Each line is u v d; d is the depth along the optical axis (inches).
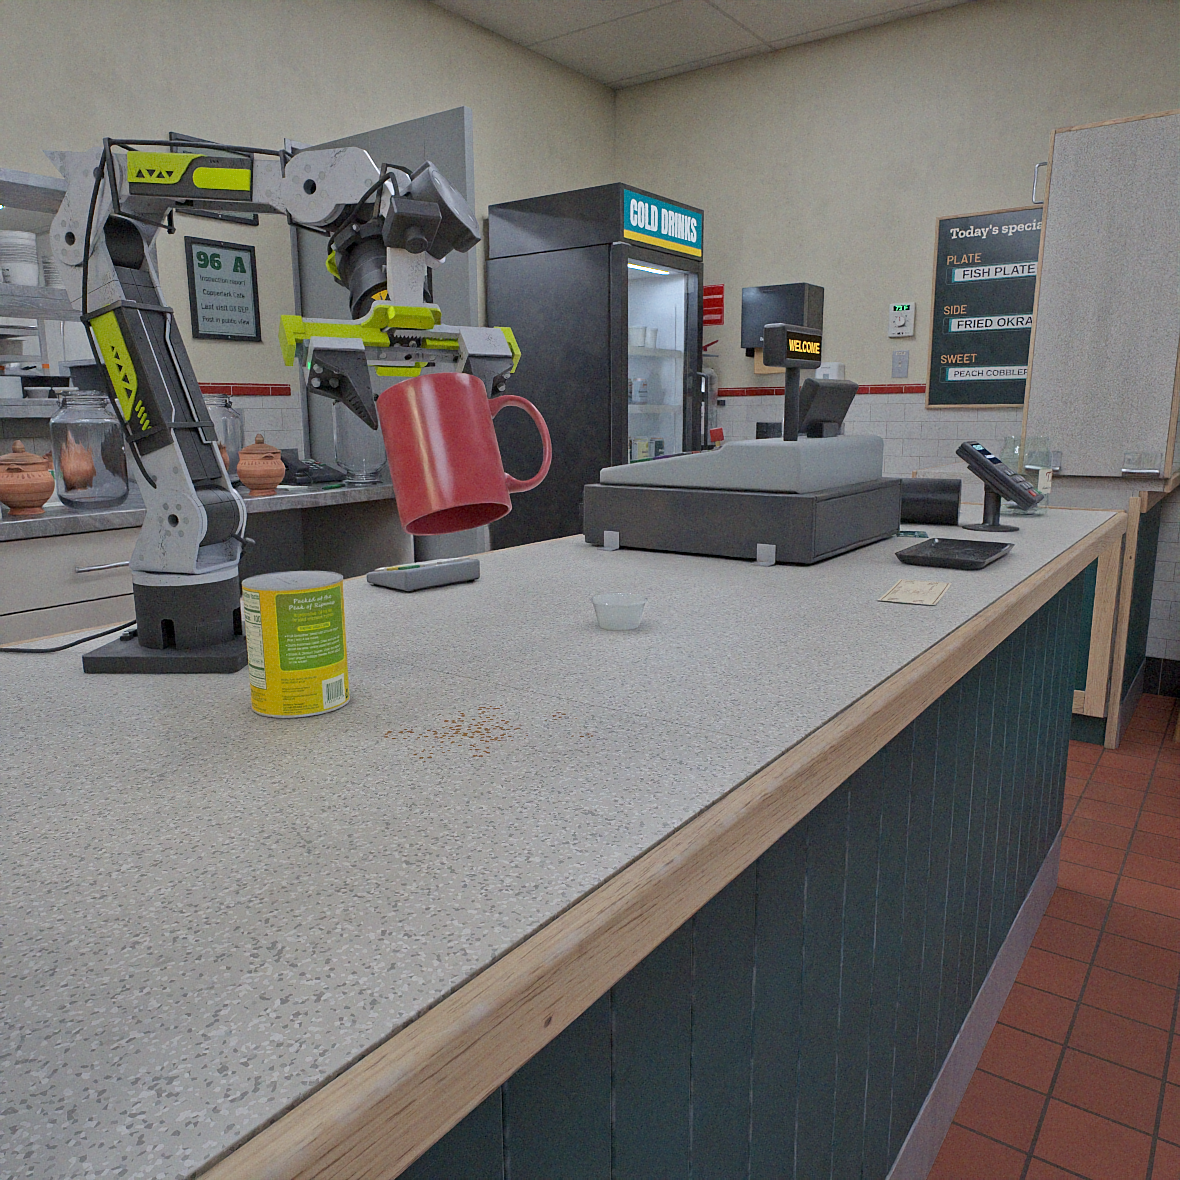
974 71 145.84
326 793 22.54
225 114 117.92
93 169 31.59
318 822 20.96
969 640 37.67
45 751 25.49
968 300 151.02
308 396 132.58
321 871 18.73
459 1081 14.11
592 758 24.65
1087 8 135.93
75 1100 12.55
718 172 173.39
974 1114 59.35
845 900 37.25
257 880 18.39
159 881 18.38
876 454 63.77
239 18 118.11
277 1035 13.82
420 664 33.87
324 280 126.80
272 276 125.79
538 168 167.36
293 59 124.96
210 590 34.04
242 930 16.62
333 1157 12.16
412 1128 13.36
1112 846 95.11
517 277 153.46
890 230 156.98
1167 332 112.04
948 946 53.20
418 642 37.08
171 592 33.44
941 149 150.38
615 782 23.05
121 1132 11.99
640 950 18.24
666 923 19.01
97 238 32.19
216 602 34.28
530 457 157.81
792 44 161.12
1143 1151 56.30
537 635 38.06
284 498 101.74
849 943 38.22
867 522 60.24
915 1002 48.28
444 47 146.36
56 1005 14.57
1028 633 63.14
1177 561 140.13
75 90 103.32
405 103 141.21
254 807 21.78
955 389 154.33
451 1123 14.06
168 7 110.70
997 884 63.48
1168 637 142.38
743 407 177.85
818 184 162.86
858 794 37.15
